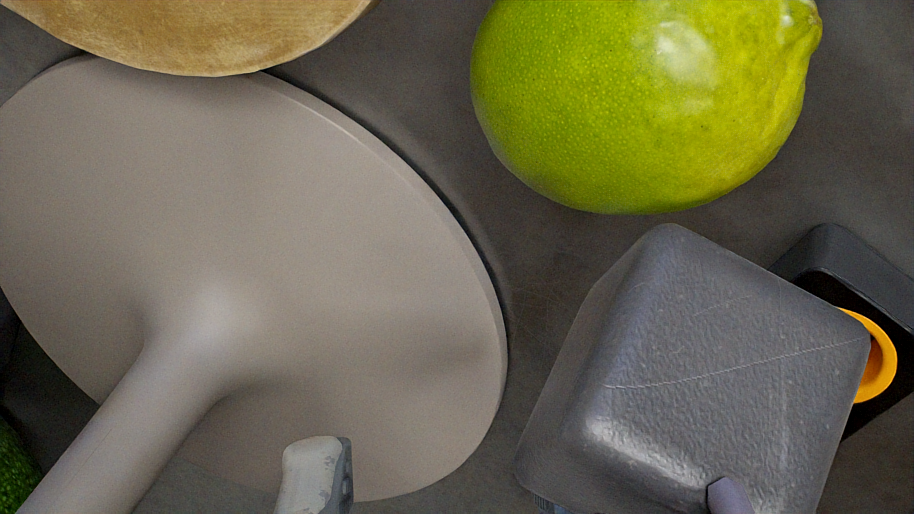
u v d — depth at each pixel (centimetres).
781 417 11.4
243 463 40.7
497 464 38.8
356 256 33.4
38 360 42.0
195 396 33.5
